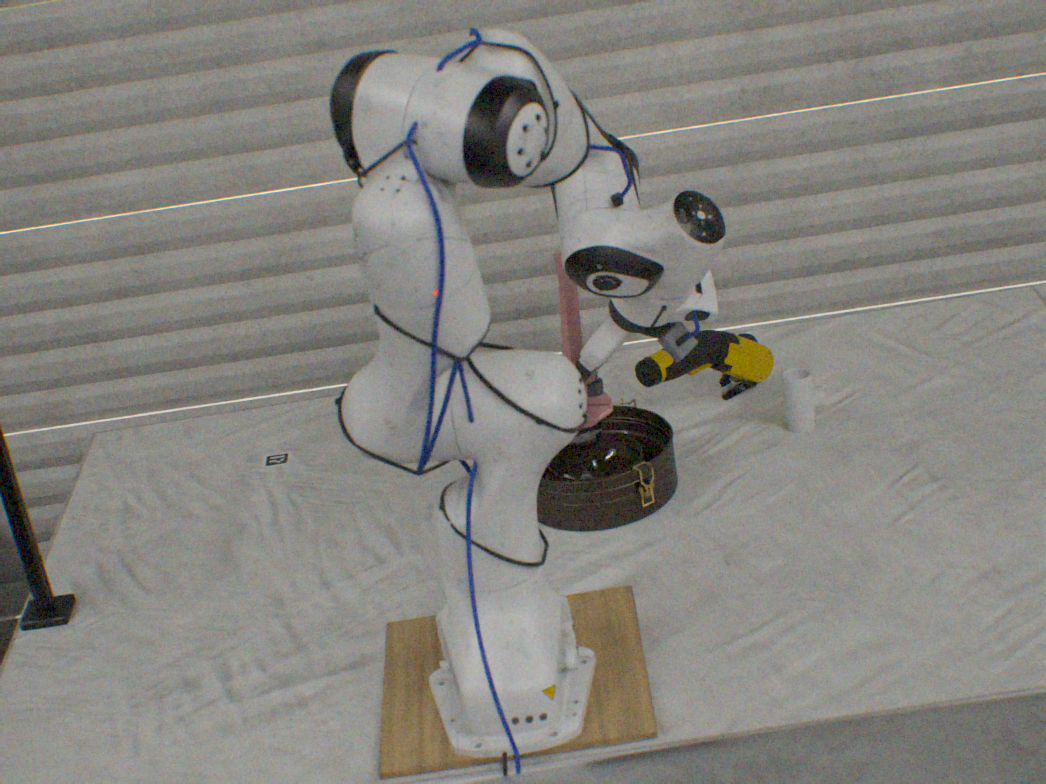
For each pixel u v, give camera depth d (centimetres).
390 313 175.5
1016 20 282.2
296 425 276.5
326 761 198.3
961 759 141.1
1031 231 296.2
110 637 228.8
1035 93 286.3
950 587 210.1
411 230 168.6
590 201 204.8
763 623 209.3
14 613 323.5
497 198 292.7
